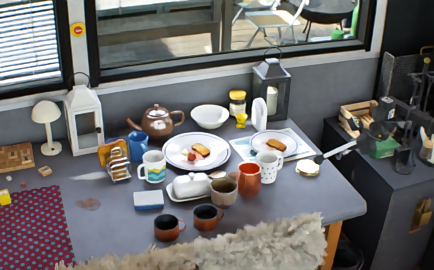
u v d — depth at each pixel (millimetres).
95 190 1898
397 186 2156
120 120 2241
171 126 2158
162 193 1894
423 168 2267
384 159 2324
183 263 1538
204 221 1705
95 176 1969
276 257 1620
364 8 2401
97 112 2013
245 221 1775
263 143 2159
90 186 1917
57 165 2021
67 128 2132
